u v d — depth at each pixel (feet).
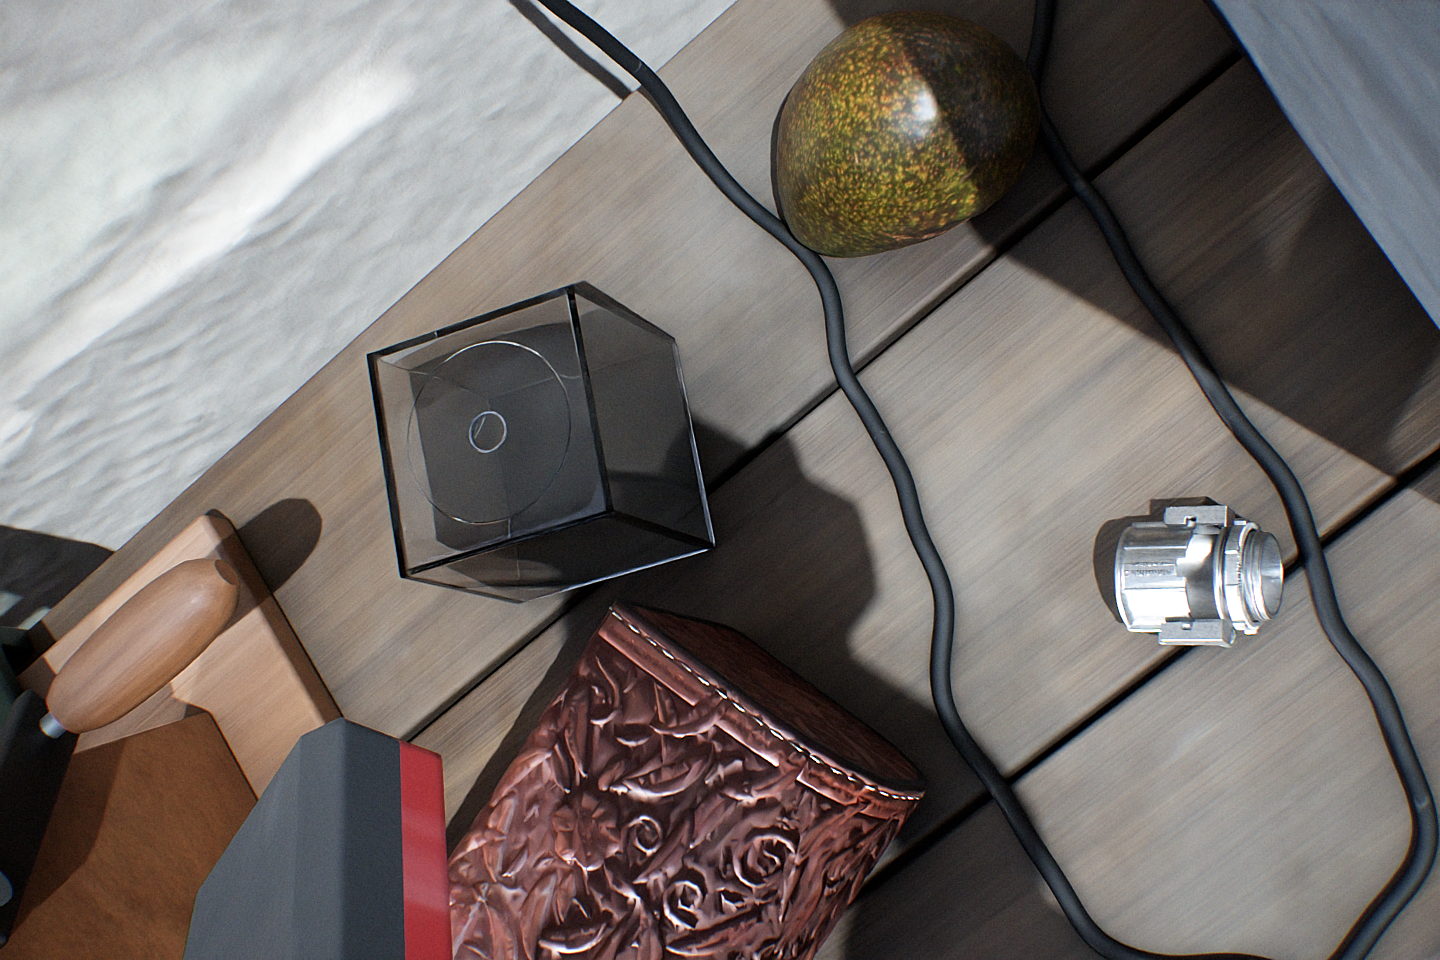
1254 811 2.002
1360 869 1.954
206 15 2.278
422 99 2.616
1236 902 1.993
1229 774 2.017
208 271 2.656
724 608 2.261
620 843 1.937
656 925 1.914
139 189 2.451
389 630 2.426
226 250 2.642
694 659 1.940
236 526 2.540
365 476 2.477
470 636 2.382
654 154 2.397
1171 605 1.989
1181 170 2.143
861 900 2.143
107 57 2.244
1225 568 1.950
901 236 2.113
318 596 2.474
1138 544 2.012
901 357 2.231
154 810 2.195
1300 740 1.996
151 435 2.887
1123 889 2.038
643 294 2.370
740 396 2.299
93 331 2.622
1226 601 1.968
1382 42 1.052
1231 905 1.995
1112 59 2.195
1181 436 2.095
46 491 2.853
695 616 2.273
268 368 2.916
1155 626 2.016
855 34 2.064
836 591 2.213
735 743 1.911
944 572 2.155
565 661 2.327
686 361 2.333
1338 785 1.975
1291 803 1.989
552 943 1.947
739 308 2.318
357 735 0.431
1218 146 2.132
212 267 2.654
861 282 2.265
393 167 2.698
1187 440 2.092
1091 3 2.215
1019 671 2.119
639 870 1.927
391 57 2.515
